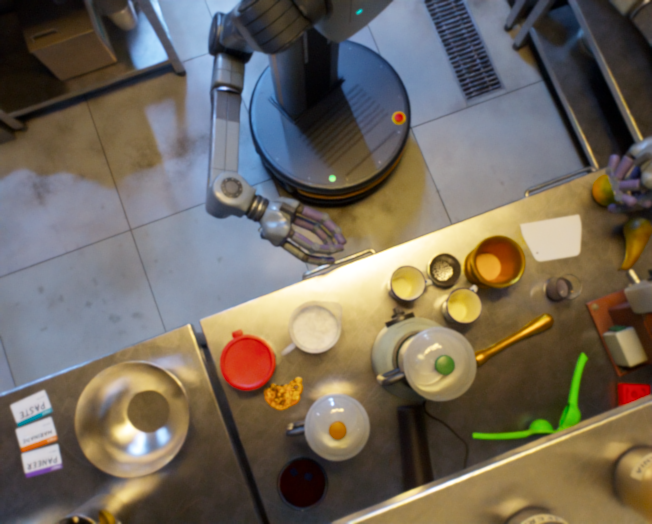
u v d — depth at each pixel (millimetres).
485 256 1410
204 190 2321
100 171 2328
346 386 1385
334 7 1140
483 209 2320
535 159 2352
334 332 1340
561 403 1384
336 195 2138
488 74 2405
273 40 1067
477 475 811
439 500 806
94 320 2243
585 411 1382
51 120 2356
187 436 1366
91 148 2341
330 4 1074
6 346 2226
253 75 2391
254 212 1254
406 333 1255
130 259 2278
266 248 2290
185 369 1387
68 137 2347
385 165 2073
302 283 1419
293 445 1365
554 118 2377
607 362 1399
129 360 1389
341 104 2102
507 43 2422
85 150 2340
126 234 2292
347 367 1391
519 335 1379
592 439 820
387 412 1378
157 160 2336
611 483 812
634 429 822
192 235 2294
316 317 1344
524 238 1437
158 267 2275
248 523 1339
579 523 804
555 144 2361
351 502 1348
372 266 1426
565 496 809
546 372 1394
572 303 1418
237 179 1243
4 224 2294
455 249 1434
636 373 1396
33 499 1343
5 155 2334
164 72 2390
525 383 1390
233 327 1402
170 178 2326
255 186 2325
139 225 2298
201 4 2434
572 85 2187
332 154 2074
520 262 1314
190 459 1358
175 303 2256
